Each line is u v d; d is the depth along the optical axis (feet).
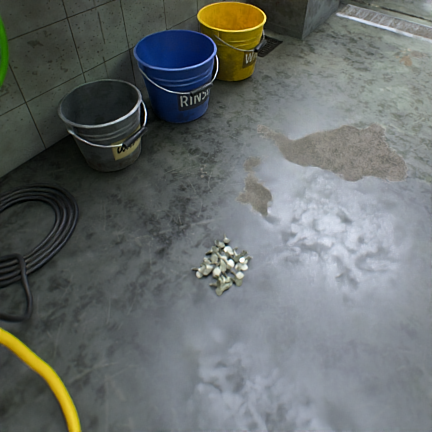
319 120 4.559
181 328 2.631
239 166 3.884
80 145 3.493
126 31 4.258
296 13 6.000
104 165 3.640
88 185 3.580
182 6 4.936
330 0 6.701
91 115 3.880
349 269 3.050
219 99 4.784
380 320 2.748
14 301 2.711
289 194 3.629
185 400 2.309
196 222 3.321
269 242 3.204
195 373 2.423
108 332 2.585
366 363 2.523
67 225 3.185
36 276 2.863
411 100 5.005
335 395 2.372
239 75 5.077
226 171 3.819
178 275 2.931
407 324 2.736
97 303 2.732
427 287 2.966
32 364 2.180
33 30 3.309
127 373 2.403
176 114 4.259
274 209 3.479
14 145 3.588
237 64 4.920
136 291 2.816
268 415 2.273
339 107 4.791
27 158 3.771
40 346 2.495
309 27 6.290
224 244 3.166
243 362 2.487
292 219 3.403
